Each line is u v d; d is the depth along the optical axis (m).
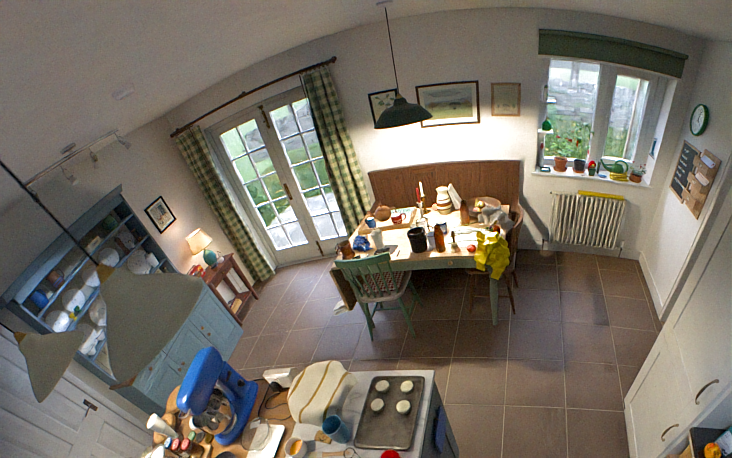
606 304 2.803
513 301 2.592
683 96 1.432
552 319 2.696
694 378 1.253
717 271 0.998
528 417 2.307
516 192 2.475
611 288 2.904
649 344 2.621
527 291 2.842
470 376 2.439
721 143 1.317
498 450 2.205
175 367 1.882
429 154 2.123
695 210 1.801
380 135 1.881
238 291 2.856
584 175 2.316
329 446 1.196
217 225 2.195
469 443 2.221
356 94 1.470
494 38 1.166
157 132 0.959
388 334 2.619
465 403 2.345
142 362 0.357
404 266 2.050
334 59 1.098
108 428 1.425
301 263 3.168
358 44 1.063
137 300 0.317
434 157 2.156
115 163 0.768
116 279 0.270
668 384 1.497
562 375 2.457
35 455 0.756
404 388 1.273
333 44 1.007
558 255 3.104
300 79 1.151
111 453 1.465
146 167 1.051
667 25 0.858
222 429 1.111
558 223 2.833
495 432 2.257
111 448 1.468
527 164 2.247
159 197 1.326
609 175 2.329
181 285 0.394
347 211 2.435
